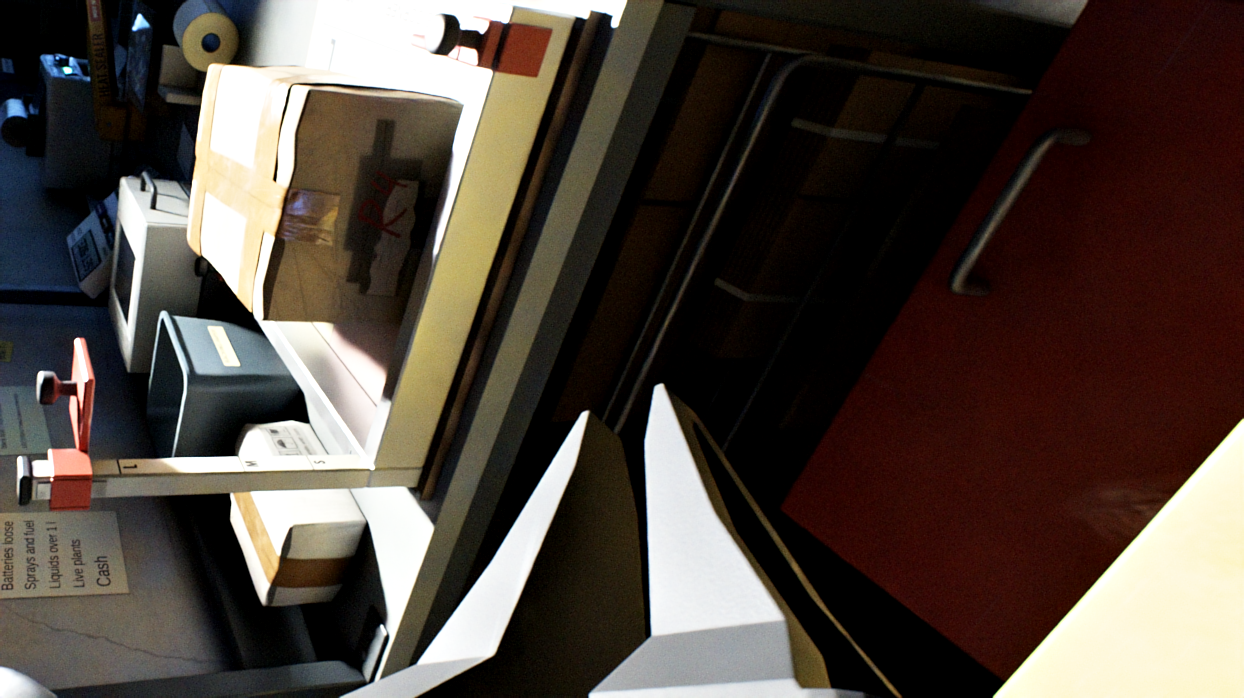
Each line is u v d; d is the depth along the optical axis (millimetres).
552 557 137
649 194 907
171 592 959
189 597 956
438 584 729
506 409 642
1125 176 510
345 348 833
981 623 579
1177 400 487
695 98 861
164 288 1071
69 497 599
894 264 800
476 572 1078
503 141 548
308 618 903
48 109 2018
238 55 1228
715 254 999
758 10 532
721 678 81
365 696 126
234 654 859
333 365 829
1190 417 481
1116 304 513
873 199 895
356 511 812
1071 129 521
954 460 597
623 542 147
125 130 1809
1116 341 513
